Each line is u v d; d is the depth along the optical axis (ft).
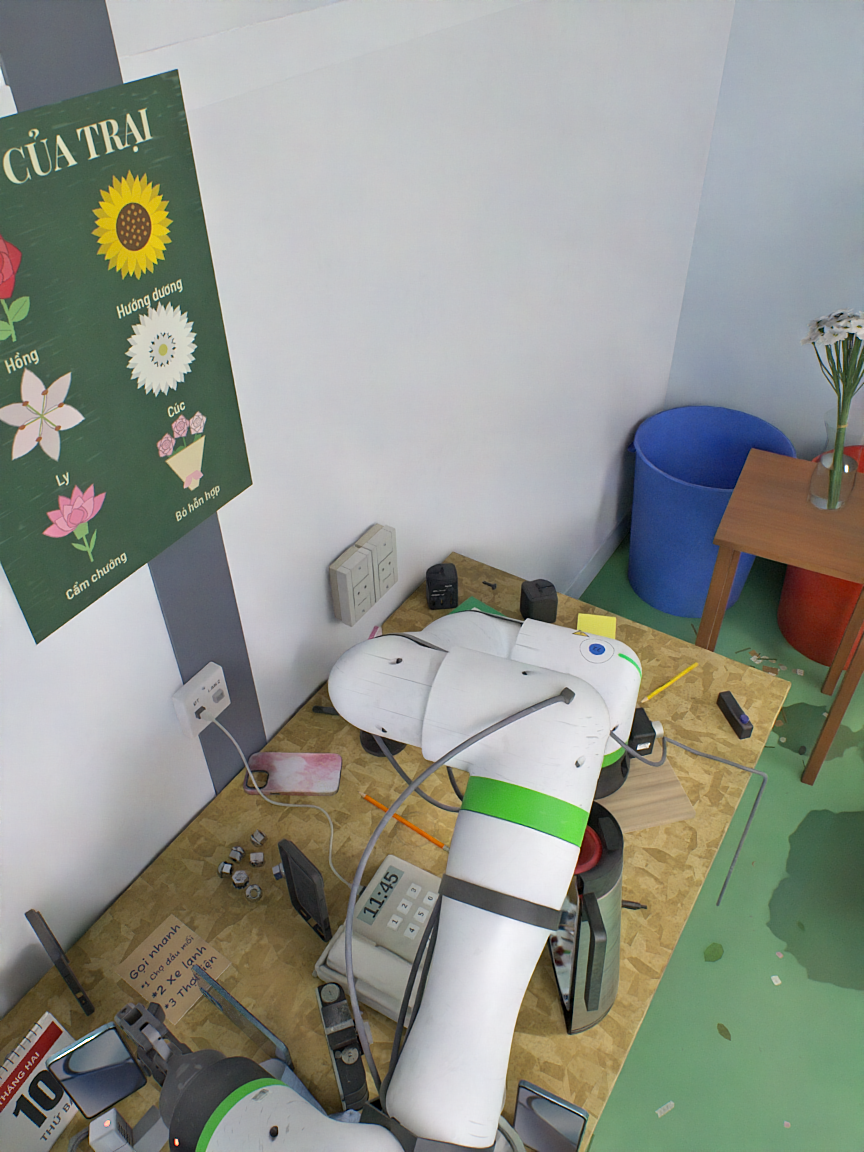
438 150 4.338
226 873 4.199
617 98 5.880
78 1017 3.765
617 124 6.023
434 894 4.011
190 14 2.886
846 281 7.875
